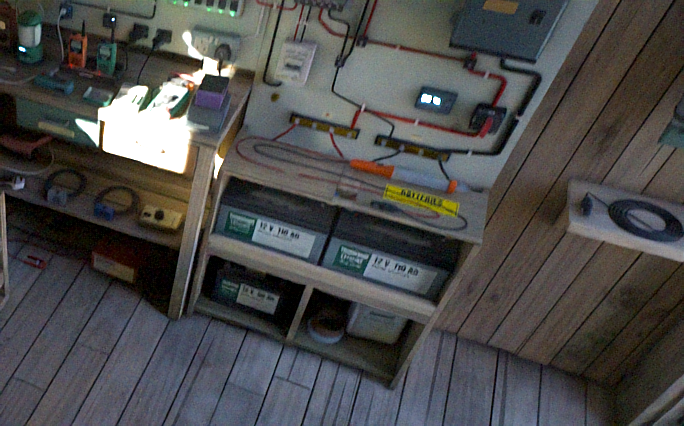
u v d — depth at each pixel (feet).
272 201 7.804
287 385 8.467
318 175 7.405
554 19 5.852
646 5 5.891
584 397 8.232
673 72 6.094
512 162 7.196
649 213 6.651
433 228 6.831
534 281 7.901
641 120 6.431
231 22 7.411
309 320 8.810
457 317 8.664
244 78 7.841
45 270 9.845
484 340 8.690
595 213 6.673
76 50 7.802
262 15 7.187
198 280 8.700
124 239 9.730
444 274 7.231
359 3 6.714
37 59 8.115
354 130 7.492
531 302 8.079
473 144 7.051
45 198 9.035
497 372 8.500
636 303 7.520
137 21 7.905
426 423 8.067
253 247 8.010
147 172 9.317
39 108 7.910
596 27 6.148
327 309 9.018
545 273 7.782
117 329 9.109
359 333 8.648
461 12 6.198
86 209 8.873
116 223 8.687
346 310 8.997
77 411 8.320
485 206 7.013
